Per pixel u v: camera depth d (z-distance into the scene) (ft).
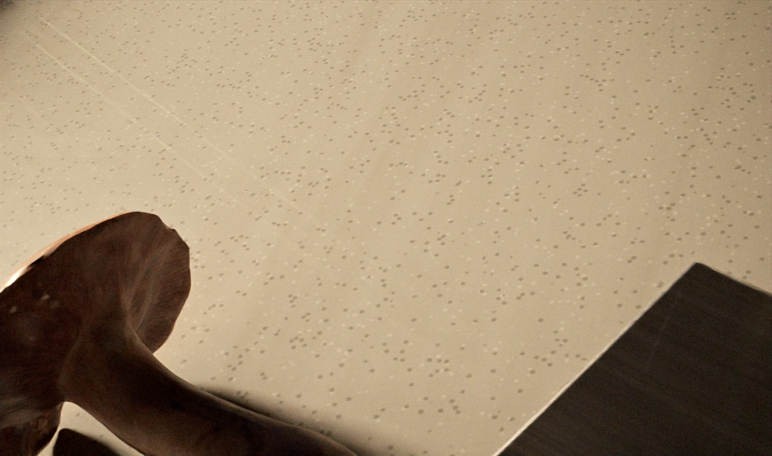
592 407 0.427
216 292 0.655
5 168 0.785
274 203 0.697
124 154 0.765
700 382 0.424
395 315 0.613
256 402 0.593
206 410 0.510
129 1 0.904
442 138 0.705
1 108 0.839
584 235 0.623
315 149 0.724
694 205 0.621
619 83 0.705
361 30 0.804
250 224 0.689
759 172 0.627
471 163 0.683
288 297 0.640
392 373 0.586
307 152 0.724
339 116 0.742
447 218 0.656
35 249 0.717
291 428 0.499
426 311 0.610
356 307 0.623
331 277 0.643
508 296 0.605
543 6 0.778
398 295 0.623
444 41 0.774
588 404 0.428
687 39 0.720
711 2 0.741
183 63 0.825
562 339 0.577
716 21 0.726
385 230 0.660
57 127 0.805
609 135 0.674
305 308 0.631
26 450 0.583
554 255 0.618
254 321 0.633
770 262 0.582
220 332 0.633
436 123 0.716
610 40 0.736
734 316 0.441
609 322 0.578
